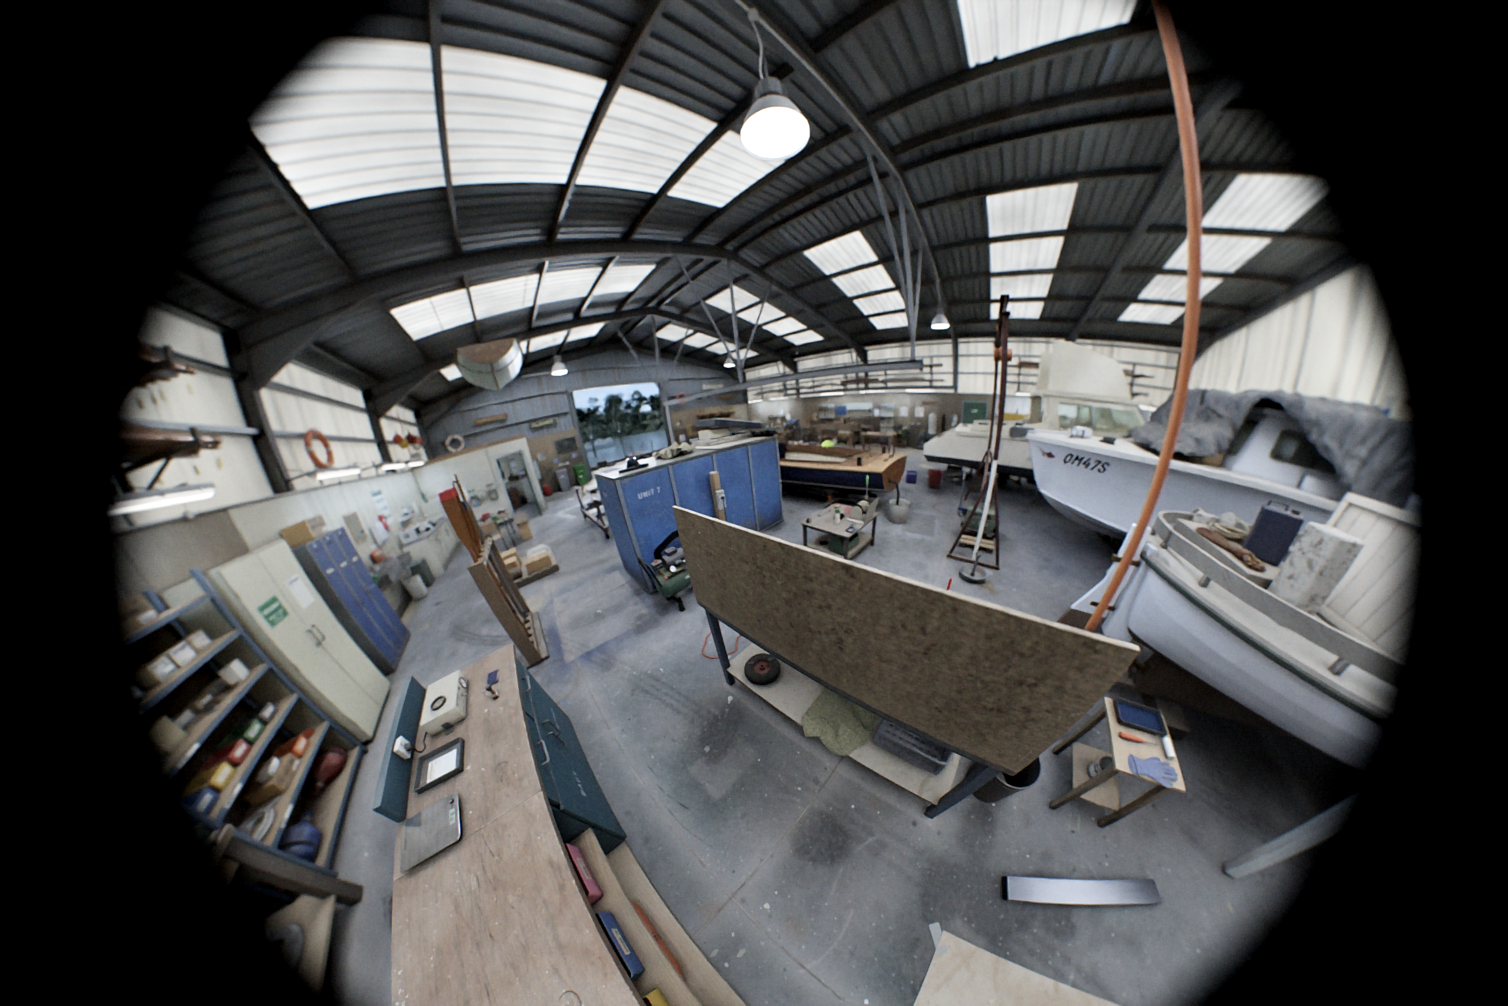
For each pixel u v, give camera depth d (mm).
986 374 8069
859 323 8572
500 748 684
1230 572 403
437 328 2949
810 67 802
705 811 1105
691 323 8612
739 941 527
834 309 7762
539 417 8775
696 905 664
